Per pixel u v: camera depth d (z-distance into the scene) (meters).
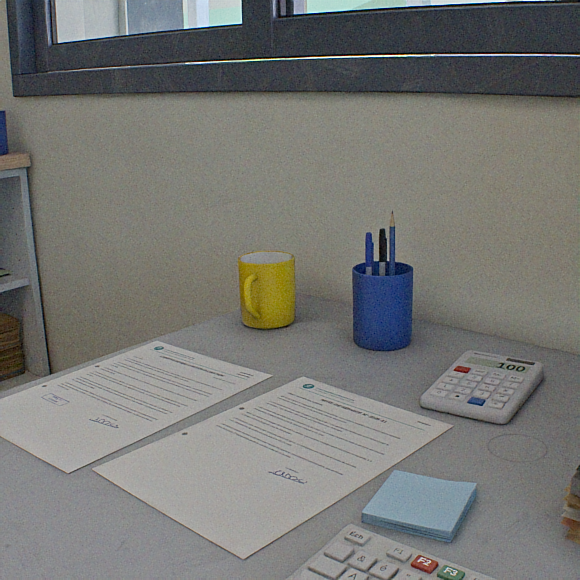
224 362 0.973
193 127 1.372
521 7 0.917
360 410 0.829
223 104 1.309
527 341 1.034
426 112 1.056
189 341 1.053
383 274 1.018
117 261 1.620
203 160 1.374
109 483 0.691
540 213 0.980
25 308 1.881
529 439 0.750
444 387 0.841
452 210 1.066
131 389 0.897
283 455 0.737
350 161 1.162
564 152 0.939
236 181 1.331
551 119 0.940
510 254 1.022
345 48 1.105
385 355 0.984
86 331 1.767
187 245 1.456
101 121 1.549
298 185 1.241
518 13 0.922
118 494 0.672
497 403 0.798
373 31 1.067
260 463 0.723
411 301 1.002
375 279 0.971
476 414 0.794
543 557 0.564
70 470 0.711
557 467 0.694
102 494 0.672
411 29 1.027
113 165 1.554
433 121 1.052
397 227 1.133
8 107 1.785
